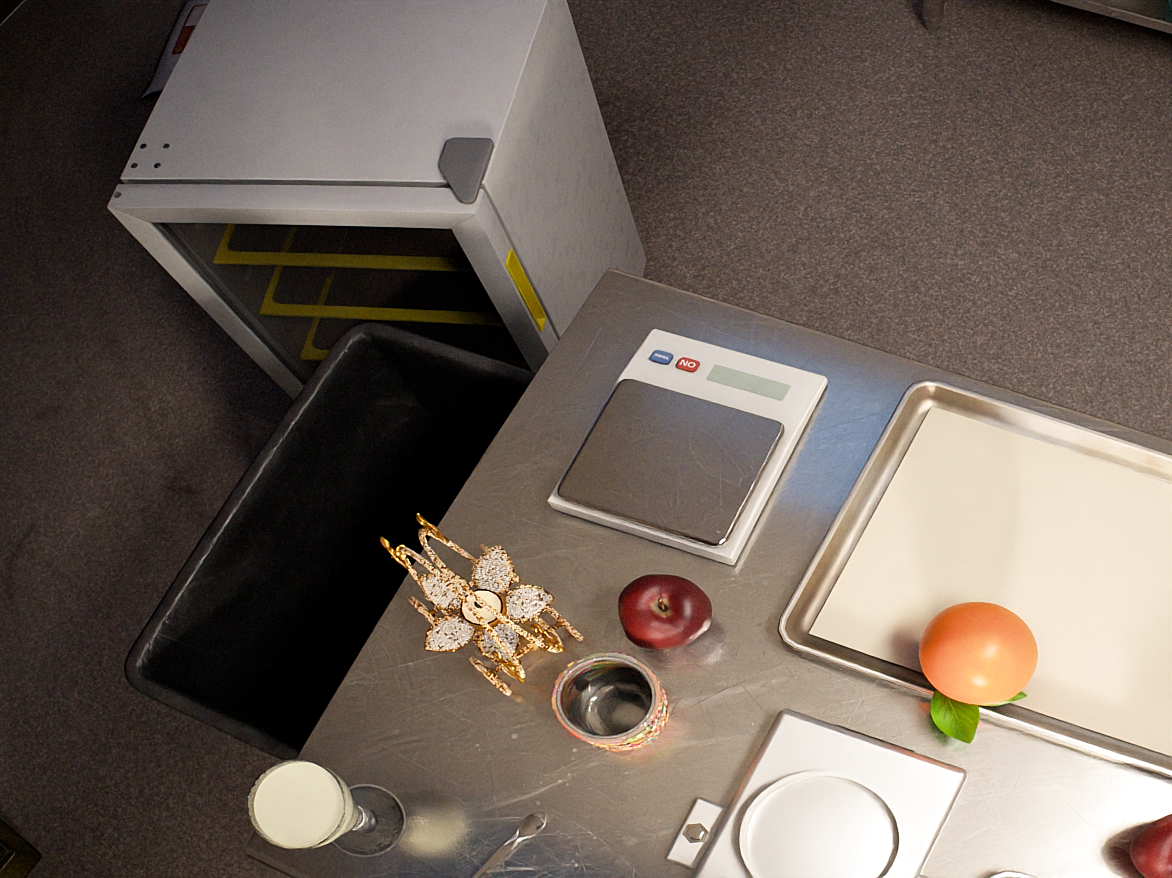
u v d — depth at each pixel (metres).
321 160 1.523
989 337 2.373
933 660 1.102
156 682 1.340
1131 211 2.491
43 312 2.425
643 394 1.266
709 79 2.640
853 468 1.280
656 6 2.735
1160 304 2.401
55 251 2.490
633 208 2.501
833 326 2.384
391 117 1.550
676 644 1.146
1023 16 2.713
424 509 1.852
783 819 1.101
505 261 1.613
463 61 1.587
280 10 1.640
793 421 1.269
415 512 1.830
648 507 1.216
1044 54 2.665
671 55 2.671
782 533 1.252
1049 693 1.179
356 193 1.500
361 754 1.159
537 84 1.646
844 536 1.244
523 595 1.155
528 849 1.123
